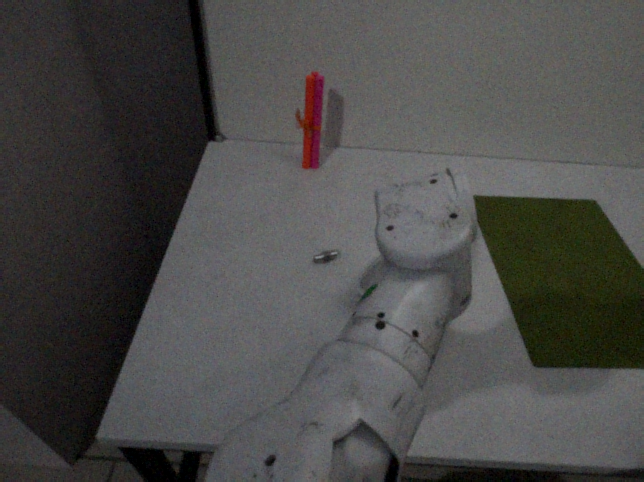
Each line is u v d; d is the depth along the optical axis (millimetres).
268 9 982
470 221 359
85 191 1248
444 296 355
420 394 311
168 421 679
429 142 1215
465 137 1200
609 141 1192
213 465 265
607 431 708
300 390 306
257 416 289
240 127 1203
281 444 255
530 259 964
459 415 712
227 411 695
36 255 1049
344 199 1076
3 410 991
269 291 866
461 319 845
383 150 1235
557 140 1196
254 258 925
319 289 877
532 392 748
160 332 788
